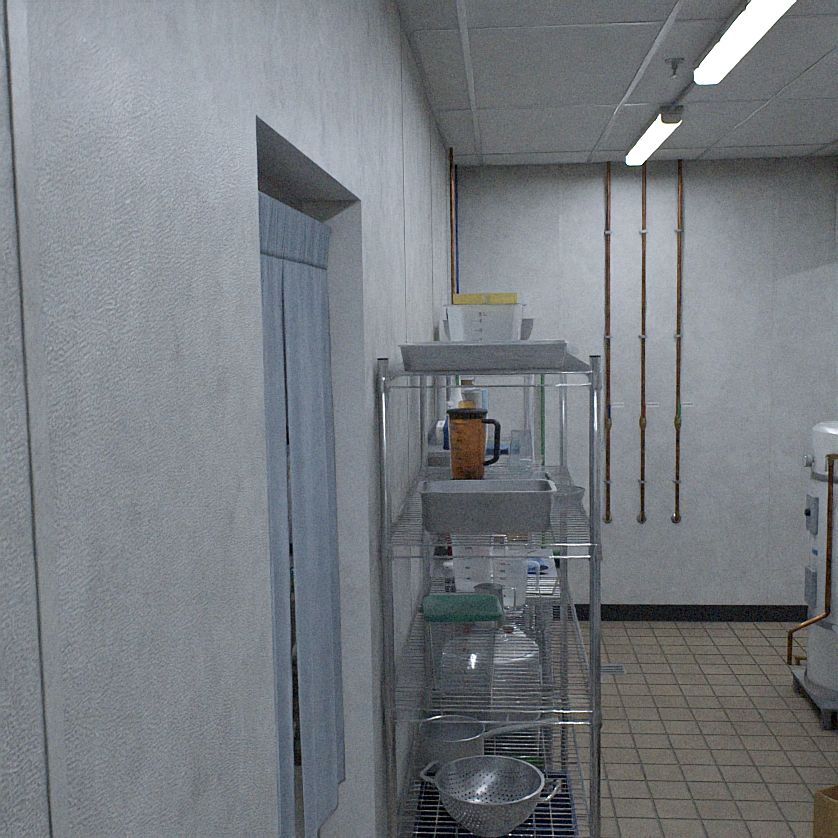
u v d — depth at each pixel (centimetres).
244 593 110.8
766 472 599.3
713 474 601.8
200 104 96.1
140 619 79.0
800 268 586.1
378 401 226.3
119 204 75.4
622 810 381.0
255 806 114.8
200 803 94.1
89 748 69.0
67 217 66.3
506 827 244.9
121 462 75.3
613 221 591.8
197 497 94.0
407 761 294.5
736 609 608.0
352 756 219.0
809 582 466.4
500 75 369.1
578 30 311.8
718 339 593.8
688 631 591.8
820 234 583.4
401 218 291.3
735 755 426.3
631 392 600.8
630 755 428.0
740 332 592.4
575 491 267.7
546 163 589.0
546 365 230.0
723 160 583.5
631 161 536.6
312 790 182.4
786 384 593.3
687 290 592.4
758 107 435.9
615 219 591.6
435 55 338.9
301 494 175.3
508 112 437.4
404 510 280.9
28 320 60.3
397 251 279.1
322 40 163.1
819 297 586.9
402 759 280.1
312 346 190.4
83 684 68.1
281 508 161.7
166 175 86.1
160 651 83.5
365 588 215.0
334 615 211.2
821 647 461.0
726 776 407.3
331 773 201.9
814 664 466.5
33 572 61.0
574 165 590.3
